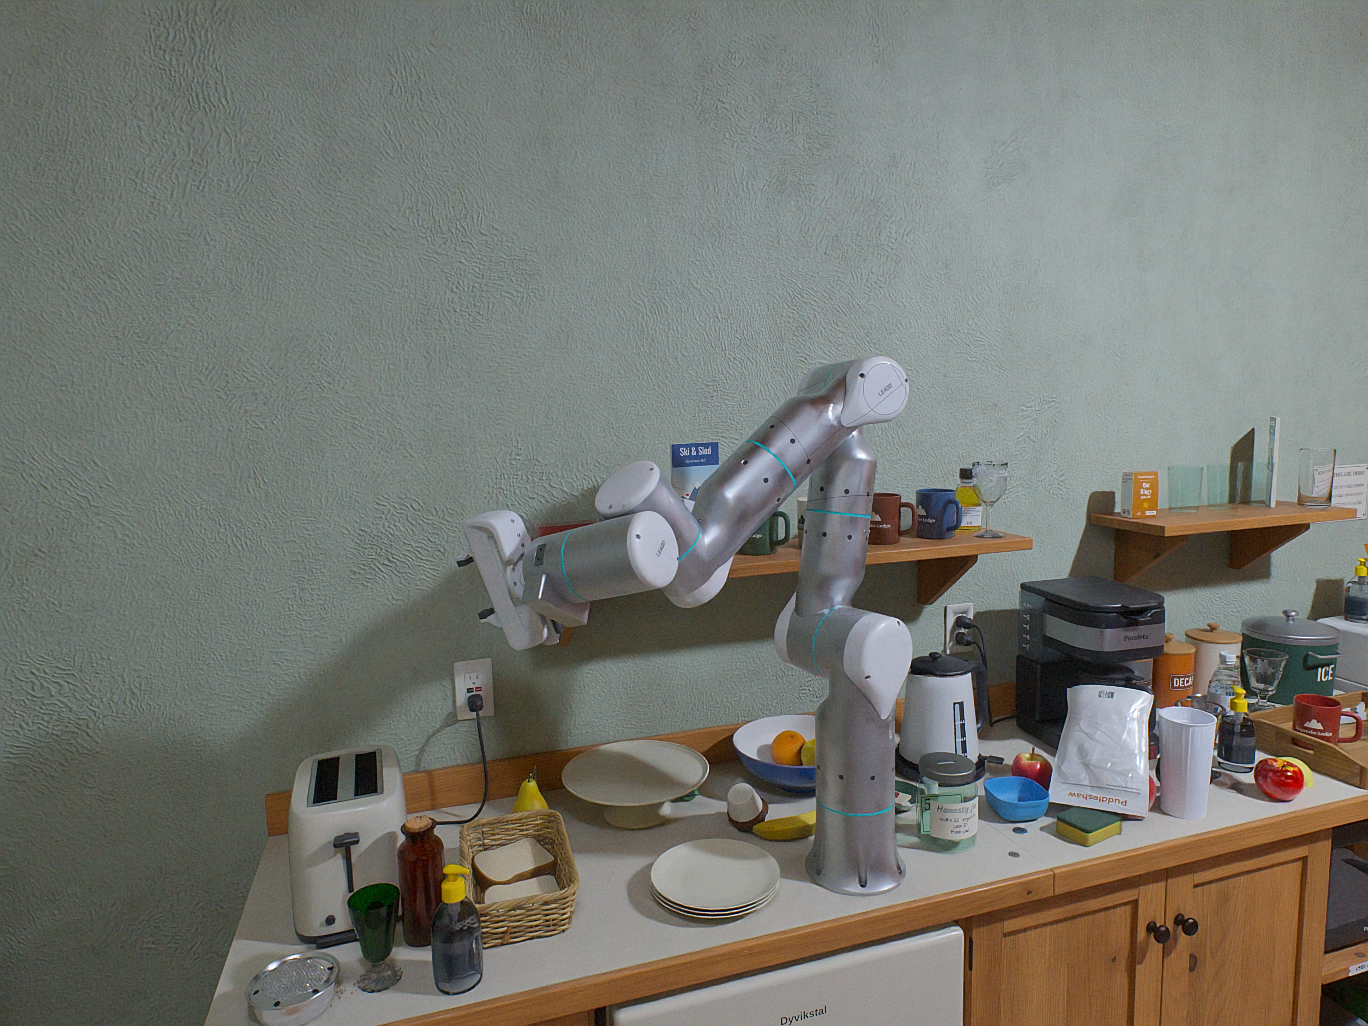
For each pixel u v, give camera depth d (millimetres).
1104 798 1485
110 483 1413
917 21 1767
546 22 1543
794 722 1801
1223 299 2102
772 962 1211
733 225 1694
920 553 1655
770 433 1232
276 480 1490
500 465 1606
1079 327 1978
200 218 1411
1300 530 2016
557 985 1121
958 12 1794
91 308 1378
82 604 1420
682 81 1631
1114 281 1993
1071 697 1628
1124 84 1942
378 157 1484
